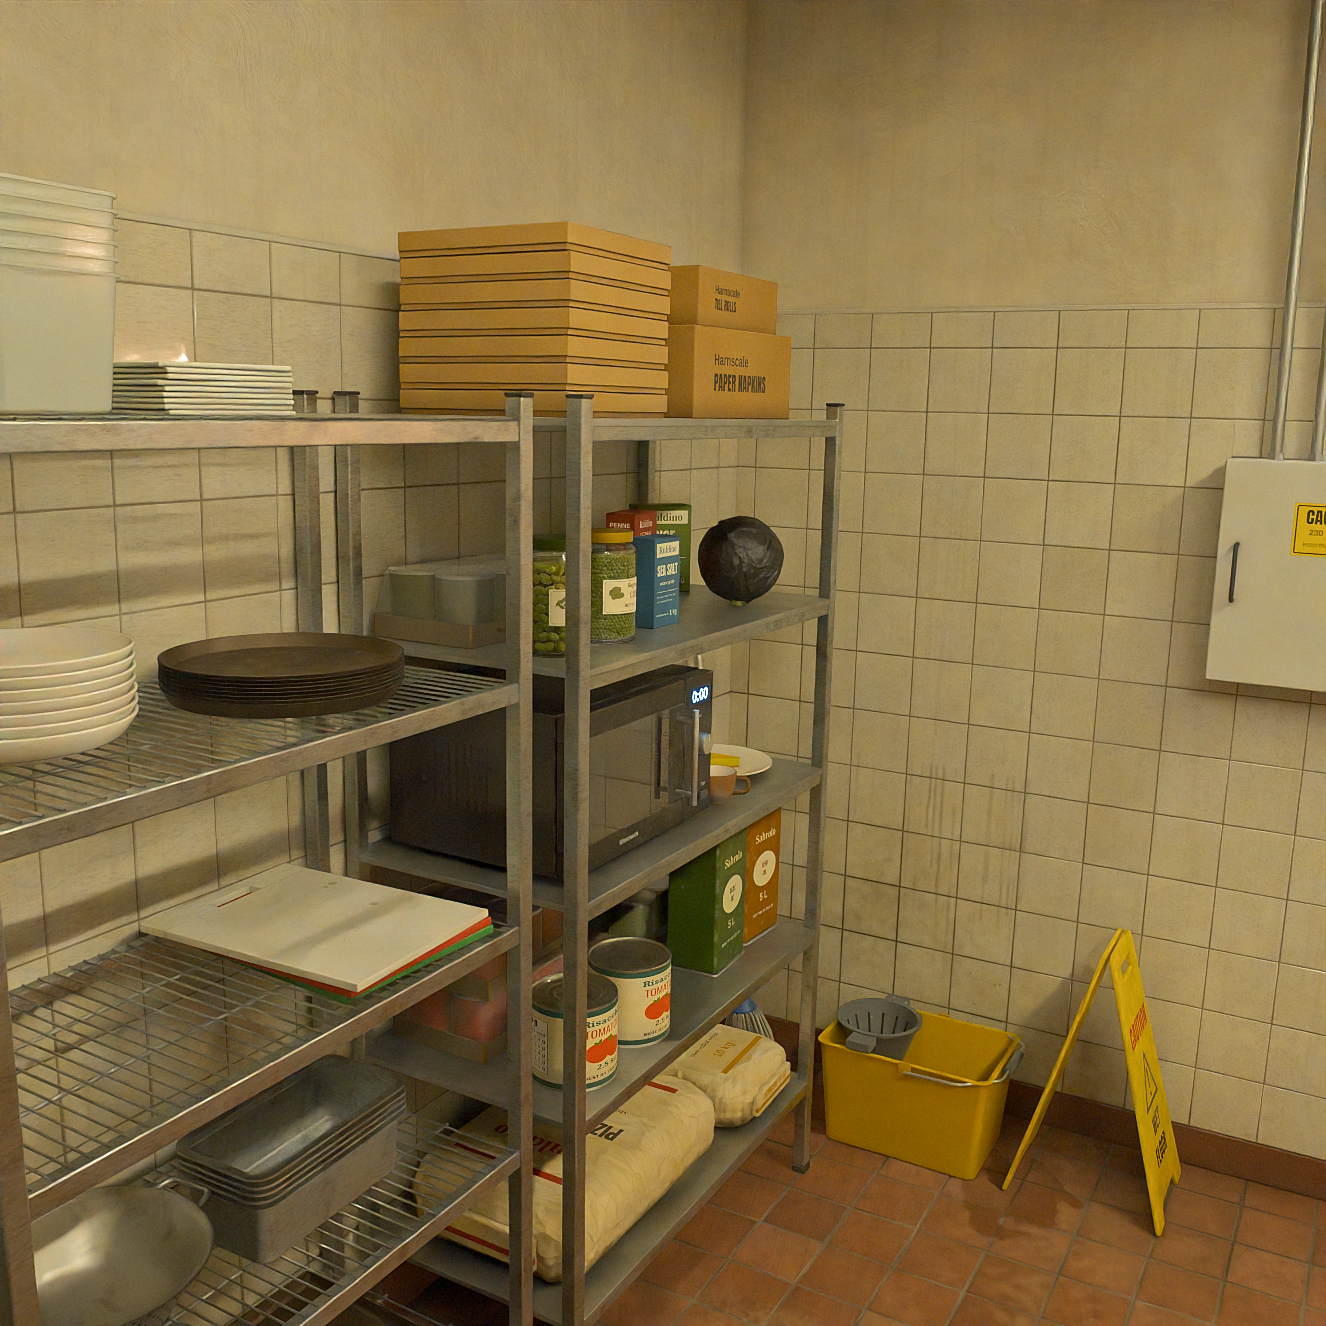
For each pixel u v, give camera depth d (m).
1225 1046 3.048
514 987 2.010
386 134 2.195
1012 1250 2.799
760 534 2.625
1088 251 2.940
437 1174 2.397
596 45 2.699
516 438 1.842
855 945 3.497
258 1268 2.213
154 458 1.852
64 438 1.222
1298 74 2.676
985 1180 3.057
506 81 2.456
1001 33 2.960
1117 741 3.068
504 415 2.065
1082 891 3.164
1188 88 2.784
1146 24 2.806
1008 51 2.958
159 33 1.785
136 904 1.910
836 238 3.232
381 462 2.264
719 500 3.391
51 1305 1.631
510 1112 2.055
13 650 1.527
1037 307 3.005
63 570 1.743
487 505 2.540
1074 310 2.967
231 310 1.941
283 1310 2.171
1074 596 3.067
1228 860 2.982
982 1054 3.252
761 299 2.641
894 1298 2.639
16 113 1.618
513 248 2.006
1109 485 2.988
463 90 2.353
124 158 1.762
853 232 3.208
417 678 1.939
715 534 2.638
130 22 1.743
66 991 1.780
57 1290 1.652
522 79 2.498
